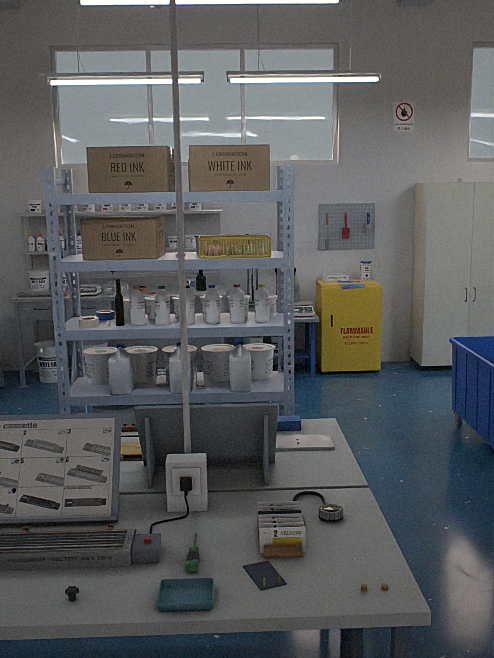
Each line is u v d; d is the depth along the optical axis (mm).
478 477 4474
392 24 6821
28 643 2888
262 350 4427
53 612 1622
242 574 1772
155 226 4078
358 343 6948
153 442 2375
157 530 2009
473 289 6901
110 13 6711
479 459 4769
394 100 6963
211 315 4231
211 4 6727
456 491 4273
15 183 6992
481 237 6802
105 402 4210
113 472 2112
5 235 7090
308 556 1854
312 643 2862
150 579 1755
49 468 2112
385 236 7228
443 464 4693
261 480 2345
